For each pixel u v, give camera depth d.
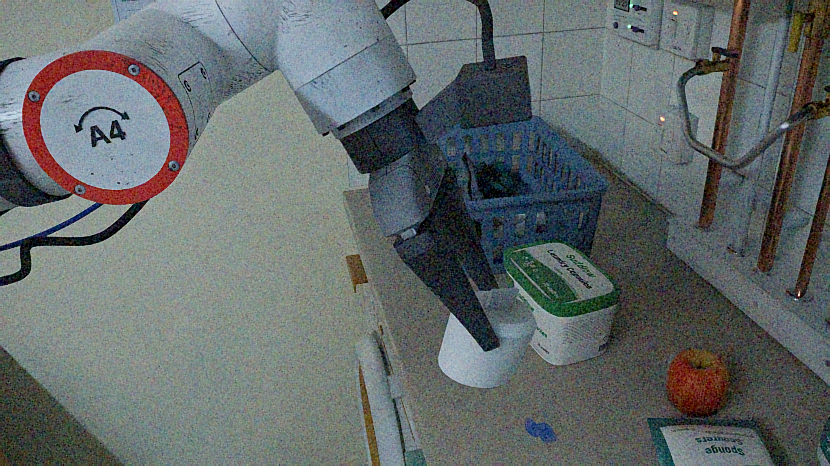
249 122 1.357
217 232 1.448
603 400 0.845
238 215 1.442
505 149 1.437
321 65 0.416
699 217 1.109
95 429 1.602
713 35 1.092
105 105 0.316
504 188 1.301
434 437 0.801
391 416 1.215
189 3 0.408
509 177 1.386
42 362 1.488
